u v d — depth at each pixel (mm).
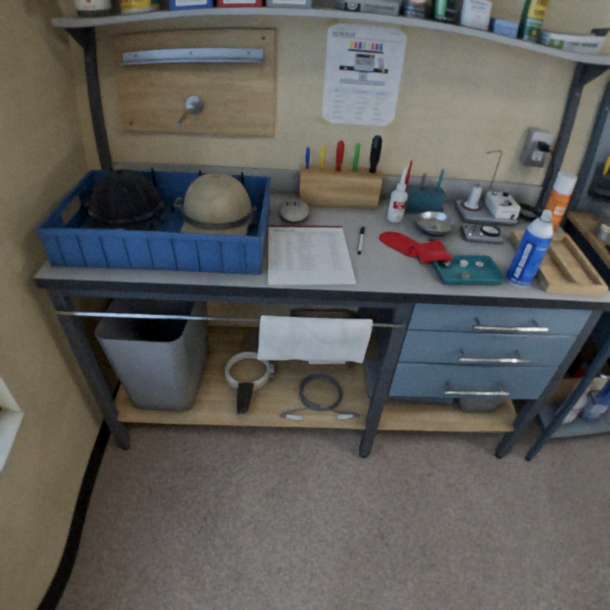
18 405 980
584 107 1185
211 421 1435
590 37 948
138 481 1452
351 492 1473
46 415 1126
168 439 1590
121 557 1229
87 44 1038
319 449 1594
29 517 971
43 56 948
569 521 1373
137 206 1064
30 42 897
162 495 1421
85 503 1330
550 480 1519
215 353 1673
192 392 1441
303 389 1560
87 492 1356
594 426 1481
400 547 1331
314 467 1538
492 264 1095
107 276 986
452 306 1067
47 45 959
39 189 1051
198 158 1321
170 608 1120
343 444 1616
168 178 1201
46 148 1057
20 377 998
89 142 1276
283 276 1017
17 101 875
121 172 1069
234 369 1615
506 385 1283
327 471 1529
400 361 1207
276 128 1261
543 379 1267
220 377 1582
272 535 1345
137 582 1171
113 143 1283
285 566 1269
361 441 1537
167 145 1292
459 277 1056
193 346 1374
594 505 1417
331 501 1445
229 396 1518
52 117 1058
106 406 1351
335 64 1144
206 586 1195
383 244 1165
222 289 990
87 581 1147
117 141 1279
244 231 1095
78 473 1308
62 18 885
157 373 1298
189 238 951
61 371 1222
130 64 1110
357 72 1158
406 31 1080
